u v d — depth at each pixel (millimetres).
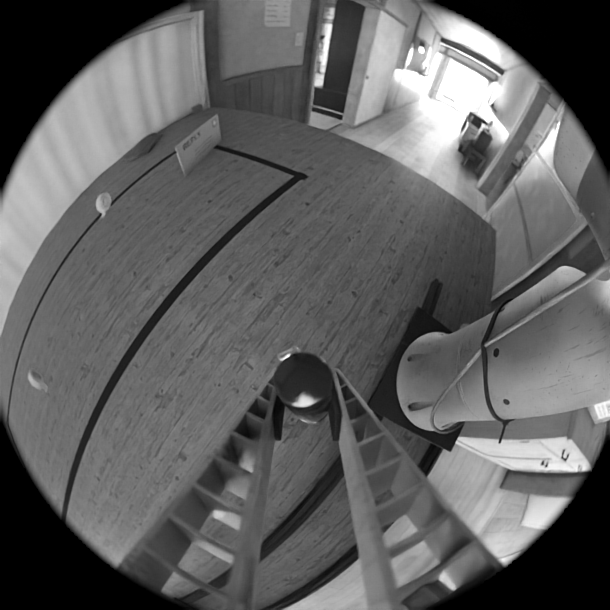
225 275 380
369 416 60
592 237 274
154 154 535
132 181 477
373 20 737
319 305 373
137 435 258
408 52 1587
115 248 385
